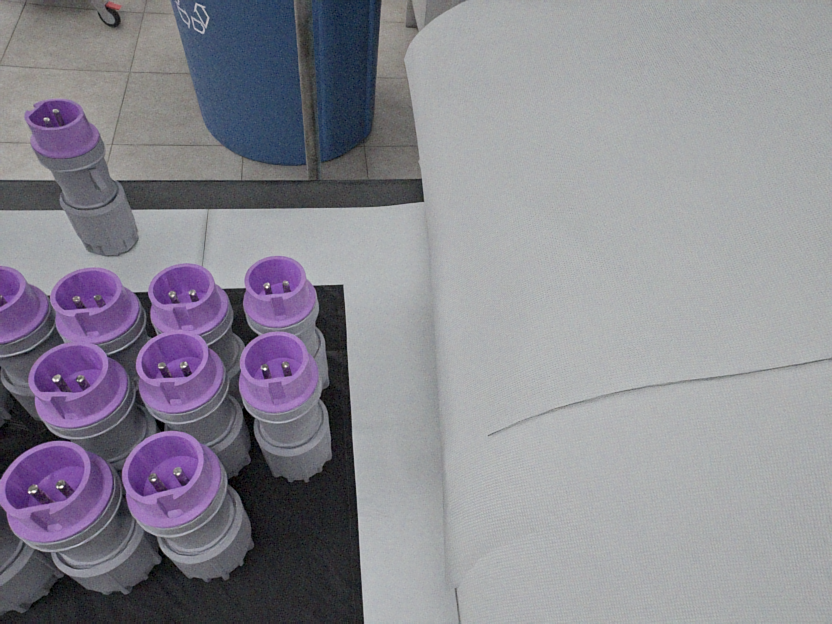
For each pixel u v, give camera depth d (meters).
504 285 0.399
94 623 0.460
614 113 0.438
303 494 0.529
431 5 1.943
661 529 0.332
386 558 0.504
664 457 0.327
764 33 0.435
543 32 0.509
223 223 0.717
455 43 0.572
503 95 0.487
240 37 1.592
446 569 0.391
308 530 0.512
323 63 1.668
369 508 0.528
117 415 0.418
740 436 0.324
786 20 0.435
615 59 0.464
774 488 0.324
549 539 0.348
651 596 0.341
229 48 1.626
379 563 0.502
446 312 0.436
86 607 0.466
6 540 0.403
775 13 0.442
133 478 0.370
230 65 1.668
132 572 0.442
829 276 0.339
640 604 0.343
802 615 0.330
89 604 0.467
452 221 0.453
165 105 2.059
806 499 0.323
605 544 0.341
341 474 0.543
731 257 0.363
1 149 1.857
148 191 0.737
